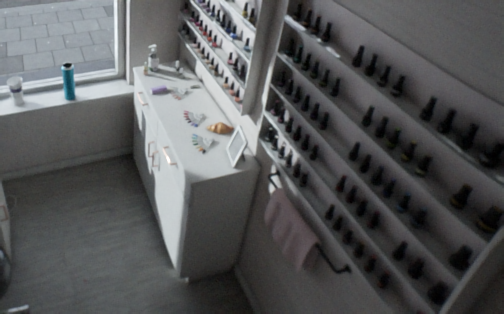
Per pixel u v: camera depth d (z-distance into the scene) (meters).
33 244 2.420
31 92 2.654
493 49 0.857
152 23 2.546
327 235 1.470
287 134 1.561
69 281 2.234
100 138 2.901
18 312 2.004
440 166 1.000
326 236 1.476
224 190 1.882
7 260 1.824
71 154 2.895
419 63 1.022
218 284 2.231
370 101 1.197
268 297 1.958
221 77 2.117
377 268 1.245
